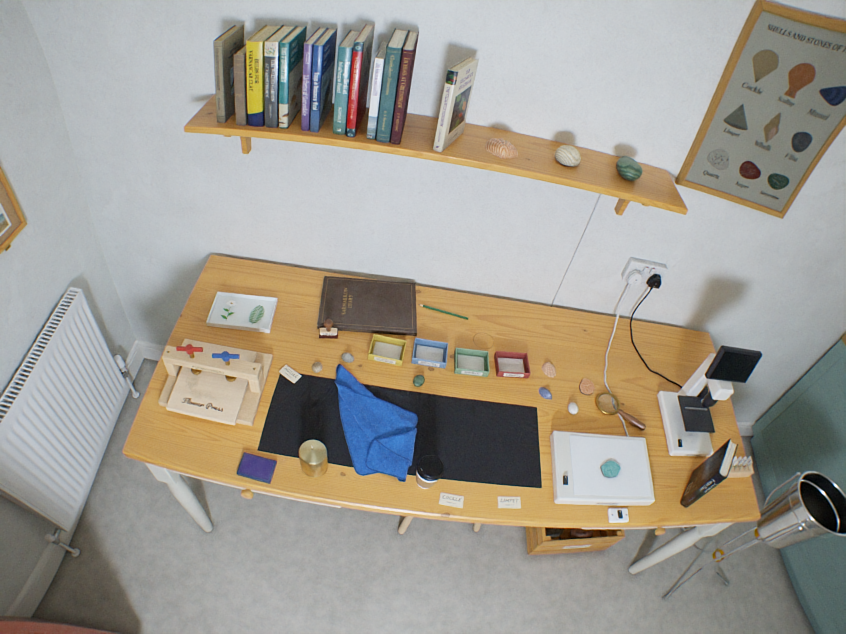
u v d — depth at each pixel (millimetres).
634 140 1259
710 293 1638
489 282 1690
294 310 1543
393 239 1587
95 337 1601
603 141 1275
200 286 1550
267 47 979
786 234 1405
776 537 1279
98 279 1706
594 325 1687
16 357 1229
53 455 1344
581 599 1705
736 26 970
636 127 1229
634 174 1167
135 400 2022
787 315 1680
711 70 1068
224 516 1759
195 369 1278
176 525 1685
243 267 1636
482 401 1414
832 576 1561
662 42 1042
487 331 1598
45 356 1283
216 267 1618
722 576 1783
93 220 1594
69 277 1495
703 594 1723
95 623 1353
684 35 1016
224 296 1532
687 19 984
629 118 1213
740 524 1972
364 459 1239
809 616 1674
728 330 1770
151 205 1537
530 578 1760
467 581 1731
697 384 1375
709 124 1165
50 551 1400
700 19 977
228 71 1058
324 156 1383
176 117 1295
